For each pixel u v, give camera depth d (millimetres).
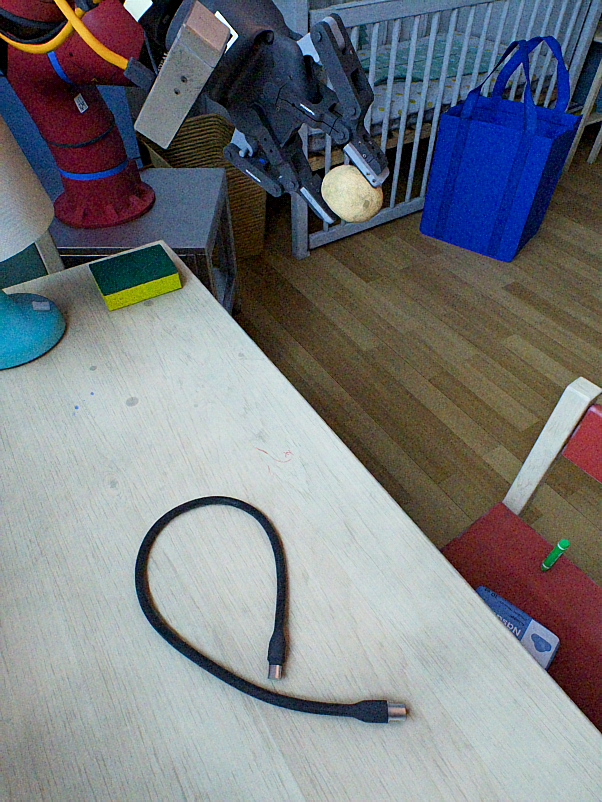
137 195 1062
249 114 373
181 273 707
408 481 1083
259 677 363
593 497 1053
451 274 1602
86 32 306
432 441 1155
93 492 468
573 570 650
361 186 376
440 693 355
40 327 590
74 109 886
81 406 540
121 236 986
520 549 670
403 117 1547
